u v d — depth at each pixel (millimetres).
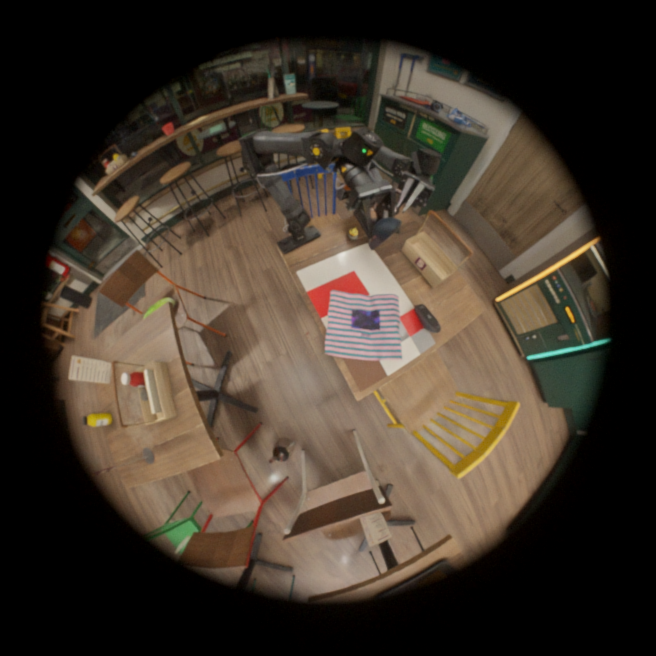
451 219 1836
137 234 1531
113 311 1411
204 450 467
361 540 831
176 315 936
